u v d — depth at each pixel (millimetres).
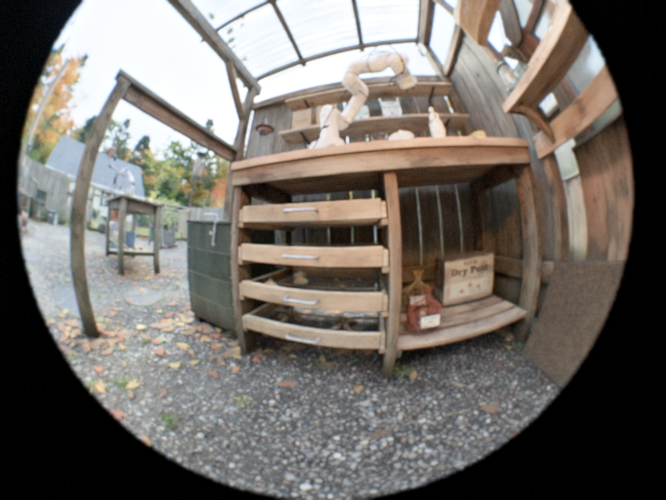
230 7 822
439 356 436
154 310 623
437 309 489
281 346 643
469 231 897
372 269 939
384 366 404
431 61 1162
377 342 438
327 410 263
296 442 129
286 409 258
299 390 357
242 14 870
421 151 526
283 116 1457
